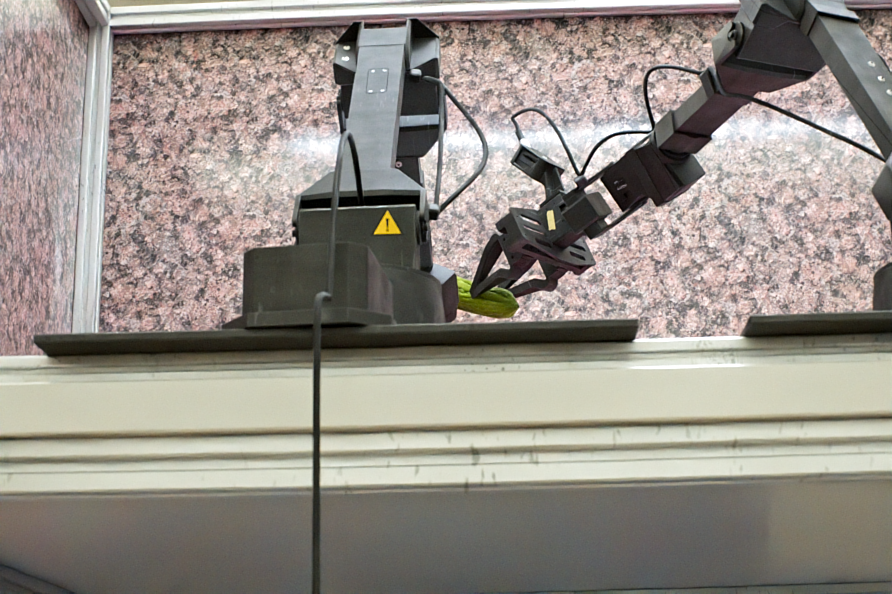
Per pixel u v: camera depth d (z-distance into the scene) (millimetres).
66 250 2063
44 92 1976
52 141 2008
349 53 1428
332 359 993
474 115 2170
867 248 2089
